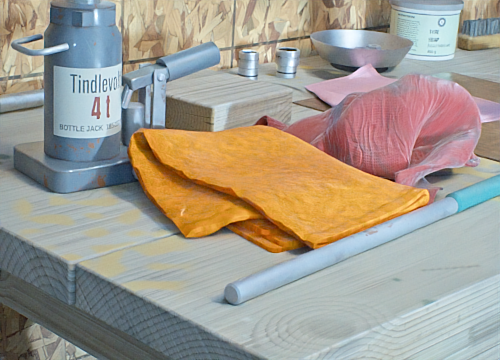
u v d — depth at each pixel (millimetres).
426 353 877
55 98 1013
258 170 996
